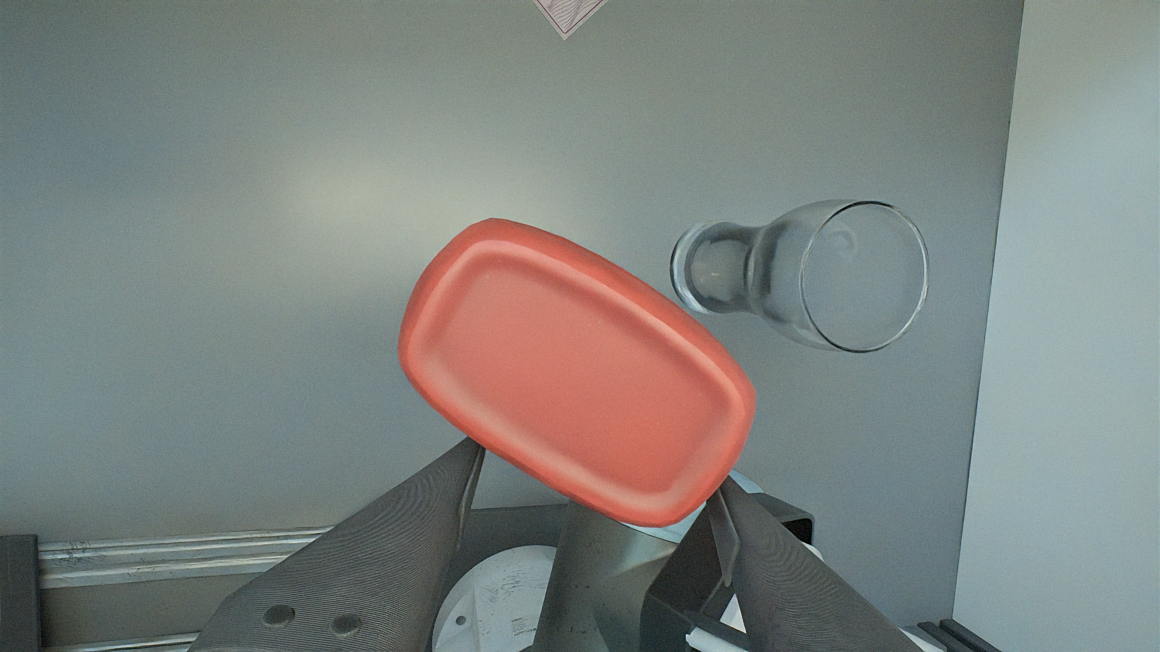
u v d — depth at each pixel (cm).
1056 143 51.5
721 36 47.5
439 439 45.2
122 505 40.2
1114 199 47.2
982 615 56.9
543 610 30.0
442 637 41.8
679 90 47.1
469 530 43.7
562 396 13.9
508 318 13.7
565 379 13.8
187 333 40.2
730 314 50.2
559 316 13.7
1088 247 48.9
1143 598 44.8
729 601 23.7
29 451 38.6
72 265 38.1
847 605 12.2
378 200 42.3
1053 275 51.5
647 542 26.2
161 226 39.1
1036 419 52.6
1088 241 48.9
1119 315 46.7
